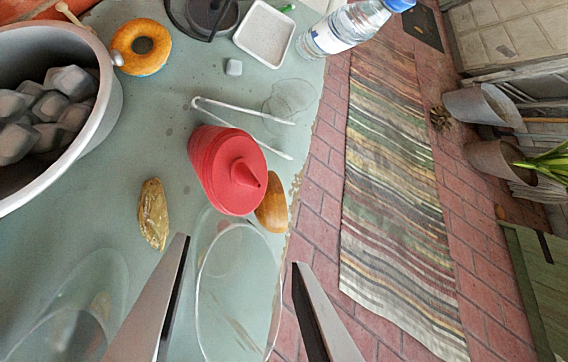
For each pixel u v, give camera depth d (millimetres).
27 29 184
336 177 1020
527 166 980
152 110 283
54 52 230
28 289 182
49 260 193
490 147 1177
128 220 220
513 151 1174
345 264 840
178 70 323
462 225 1041
